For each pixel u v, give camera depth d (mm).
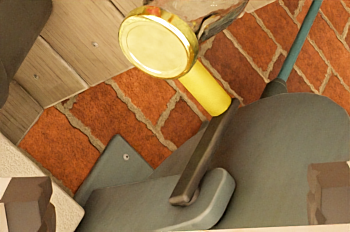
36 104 703
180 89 896
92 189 745
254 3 495
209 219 551
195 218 552
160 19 347
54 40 622
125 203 663
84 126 775
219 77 955
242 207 557
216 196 557
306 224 484
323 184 162
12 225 163
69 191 740
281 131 605
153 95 860
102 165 762
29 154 718
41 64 656
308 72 1107
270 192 545
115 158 777
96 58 615
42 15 569
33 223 163
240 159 618
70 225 672
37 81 680
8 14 523
